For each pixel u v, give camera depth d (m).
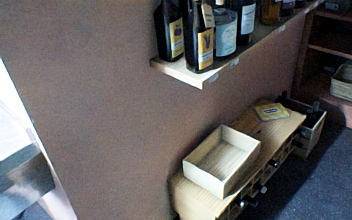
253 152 1.347
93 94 0.889
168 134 1.253
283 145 1.580
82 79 0.841
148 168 1.241
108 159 1.044
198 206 1.297
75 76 0.821
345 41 1.904
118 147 1.058
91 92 0.881
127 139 1.077
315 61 2.174
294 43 1.879
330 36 1.971
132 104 1.026
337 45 1.874
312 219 1.525
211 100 1.403
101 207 1.116
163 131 1.218
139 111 1.066
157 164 1.279
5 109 0.882
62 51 0.765
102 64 0.871
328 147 1.886
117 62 0.909
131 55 0.938
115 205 1.174
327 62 2.234
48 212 1.627
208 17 0.806
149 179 1.278
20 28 0.670
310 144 1.776
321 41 1.930
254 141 1.388
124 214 1.242
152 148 1.208
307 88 2.116
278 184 1.704
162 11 0.885
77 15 0.757
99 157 1.008
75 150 0.921
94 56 0.841
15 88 0.714
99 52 0.848
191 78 0.899
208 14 0.807
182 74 0.919
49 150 0.851
